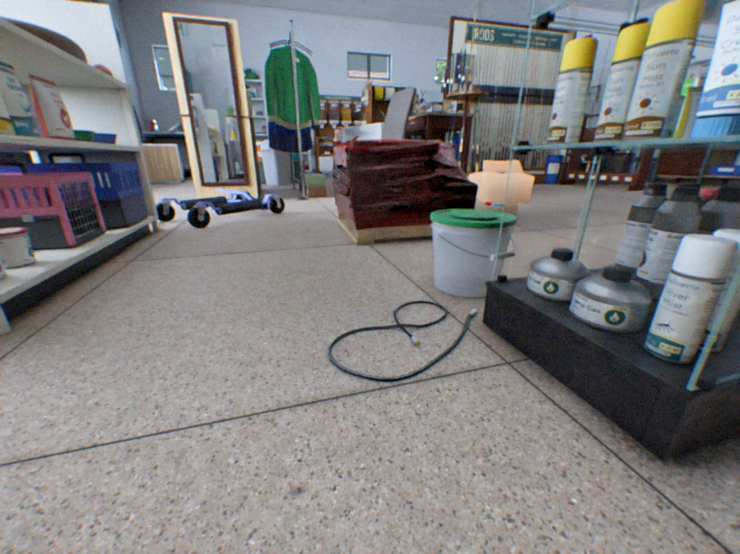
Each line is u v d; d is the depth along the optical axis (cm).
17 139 84.8
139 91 656.9
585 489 39.4
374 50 750.4
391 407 52.5
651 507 37.4
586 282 54.9
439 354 66.6
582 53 51.6
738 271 42.4
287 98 304.9
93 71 126.9
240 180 288.0
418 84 802.8
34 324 79.4
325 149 736.8
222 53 254.1
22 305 85.8
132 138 162.9
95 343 71.1
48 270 91.4
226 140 274.7
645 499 38.3
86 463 43.1
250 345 70.1
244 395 55.3
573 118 54.6
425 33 768.4
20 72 127.2
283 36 693.0
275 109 310.1
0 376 60.5
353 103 769.9
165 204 203.5
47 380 59.3
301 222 204.5
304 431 48.0
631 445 45.4
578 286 55.9
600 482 40.3
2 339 72.9
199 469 42.2
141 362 64.4
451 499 38.3
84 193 128.5
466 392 55.8
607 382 47.8
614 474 41.3
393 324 78.7
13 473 41.8
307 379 59.2
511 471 41.7
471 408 52.2
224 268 119.4
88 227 132.7
